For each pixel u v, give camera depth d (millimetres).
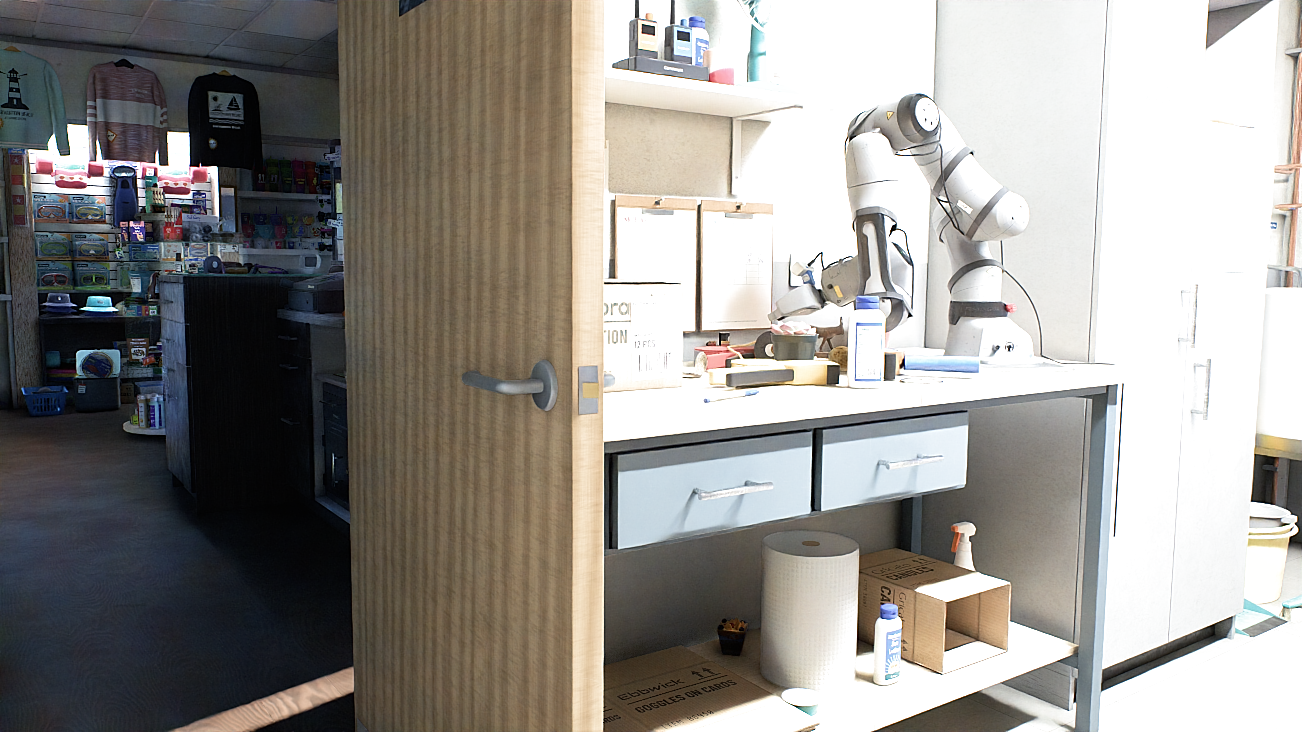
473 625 1402
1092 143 2362
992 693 2595
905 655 2291
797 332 1967
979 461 2678
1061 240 2443
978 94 2619
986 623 2385
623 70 1874
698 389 1791
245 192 8336
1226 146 2662
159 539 3991
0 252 7632
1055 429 2483
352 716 2438
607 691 2032
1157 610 2668
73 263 7906
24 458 5626
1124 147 2378
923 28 2696
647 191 2221
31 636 2945
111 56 7677
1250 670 2756
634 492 1513
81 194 7912
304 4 6444
